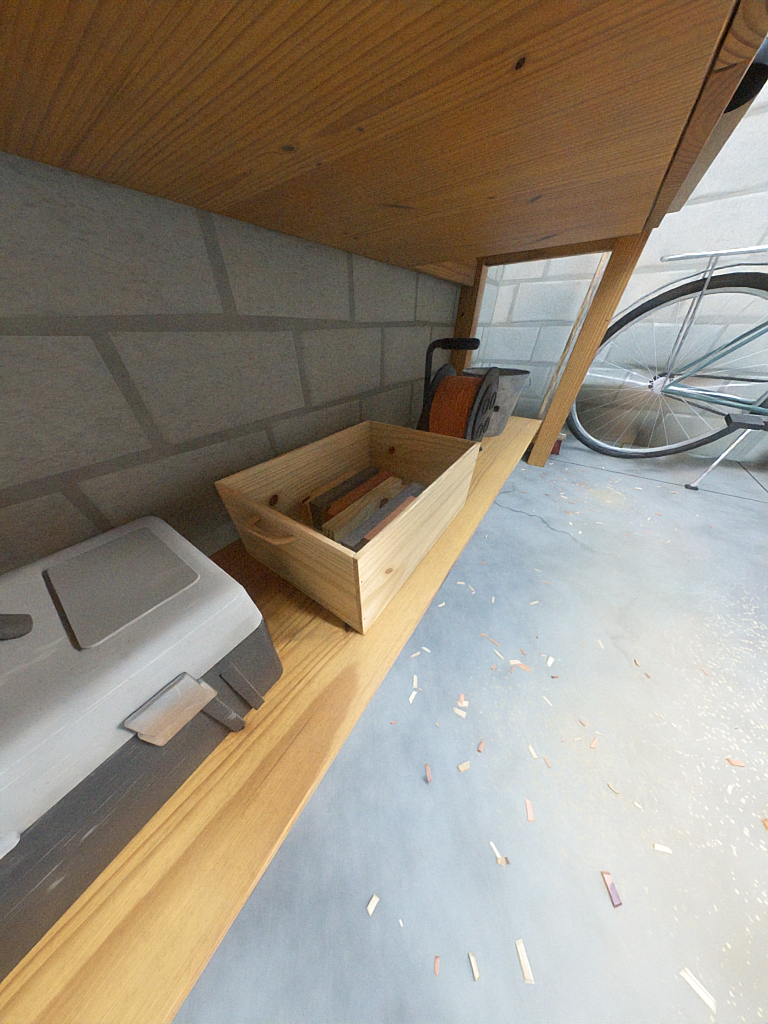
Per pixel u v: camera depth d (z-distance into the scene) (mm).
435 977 267
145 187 286
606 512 929
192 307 422
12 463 333
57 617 188
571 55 153
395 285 783
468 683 488
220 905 192
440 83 169
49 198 288
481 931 287
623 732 426
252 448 597
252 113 191
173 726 194
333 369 704
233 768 252
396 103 184
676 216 1029
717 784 377
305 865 324
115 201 325
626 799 366
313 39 143
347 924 291
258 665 264
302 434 699
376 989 263
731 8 132
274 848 214
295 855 330
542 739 420
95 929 185
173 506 506
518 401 1670
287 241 500
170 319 407
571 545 791
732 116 420
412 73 162
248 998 260
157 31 138
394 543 327
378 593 346
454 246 508
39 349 319
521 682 488
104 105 182
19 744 132
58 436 356
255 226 451
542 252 896
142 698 172
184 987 168
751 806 359
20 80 163
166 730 190
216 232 413
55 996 166
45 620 187
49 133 207
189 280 407
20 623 177
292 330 574
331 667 326
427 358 677
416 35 141
